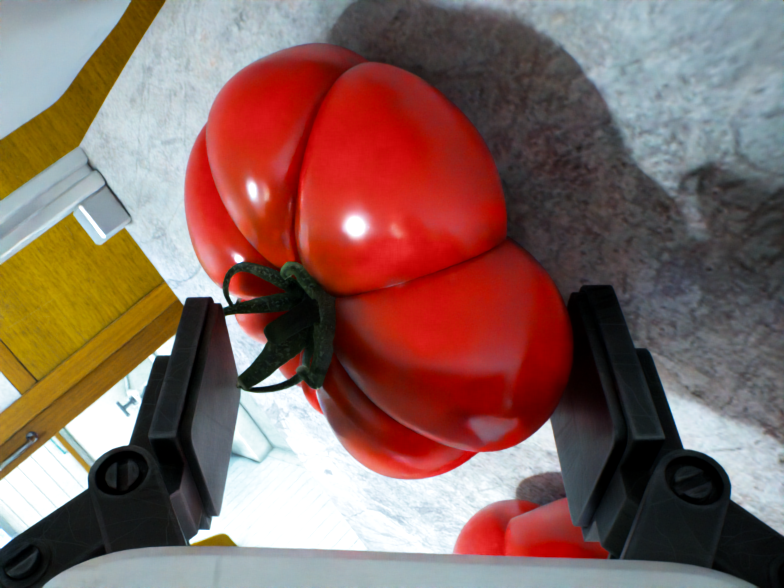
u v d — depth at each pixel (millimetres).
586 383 118
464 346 107
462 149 102
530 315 106
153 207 285
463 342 107
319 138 109
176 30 183
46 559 108
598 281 137
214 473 132
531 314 106
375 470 144
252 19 158
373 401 125
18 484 3749
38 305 1449
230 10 161
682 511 94
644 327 136
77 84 1436
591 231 130
